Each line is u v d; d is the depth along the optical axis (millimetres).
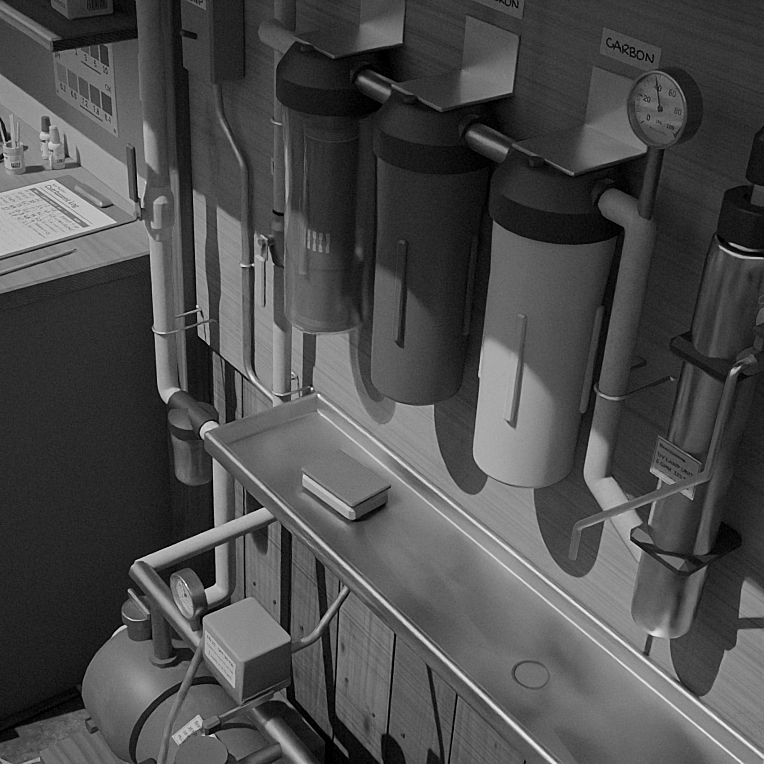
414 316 1299
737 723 1239
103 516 2168
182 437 1892
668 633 1174
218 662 1475
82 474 2094
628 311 1085
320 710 2104
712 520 1102
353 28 1380
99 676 1771
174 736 1664
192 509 2183
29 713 2266
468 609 1399
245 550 2160
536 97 1205
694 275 1109
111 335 1996
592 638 1368
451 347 1332
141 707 1716
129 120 1990
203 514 2205
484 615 1392
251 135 1670
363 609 1867
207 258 1887
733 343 998
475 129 1181
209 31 1574
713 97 1034
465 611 1396
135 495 2192
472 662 1329
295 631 2091
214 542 1779
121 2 1839
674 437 1074
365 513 1526
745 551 1160
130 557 2256
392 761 1944
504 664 1329
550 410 1191
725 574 1190
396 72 1372
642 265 1060
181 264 1918
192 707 1700
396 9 1335
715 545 1134
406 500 1562
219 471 1865
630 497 1268
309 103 1314
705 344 1011
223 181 1773
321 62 1303
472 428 1457
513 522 1447
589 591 1369
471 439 1465
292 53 1325
